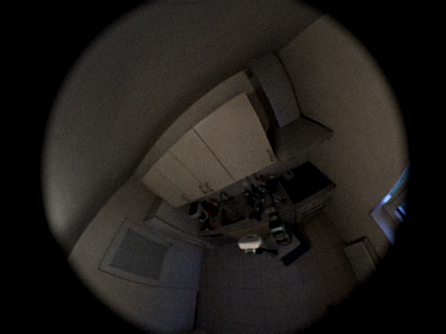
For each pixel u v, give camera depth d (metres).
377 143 0.182
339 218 0.741
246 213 1.290
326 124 0.588
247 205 1.390
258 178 1.399
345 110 0.336
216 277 1.294
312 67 0.368
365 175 0.323
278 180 1.373
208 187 1.102
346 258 0.446
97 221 0.611
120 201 1.066
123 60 0.084
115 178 0.665
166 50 0.143
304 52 0.323
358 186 0.408
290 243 0.691
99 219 0.650
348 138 0.410
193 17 0.078
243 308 0.645
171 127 1.020
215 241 1.743
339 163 0.603
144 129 0.518
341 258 0.500
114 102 0.161
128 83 0.152
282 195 1.156
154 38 0.087
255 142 0.790
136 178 1.518
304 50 0.309
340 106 0.360
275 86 0.588
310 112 0.715
